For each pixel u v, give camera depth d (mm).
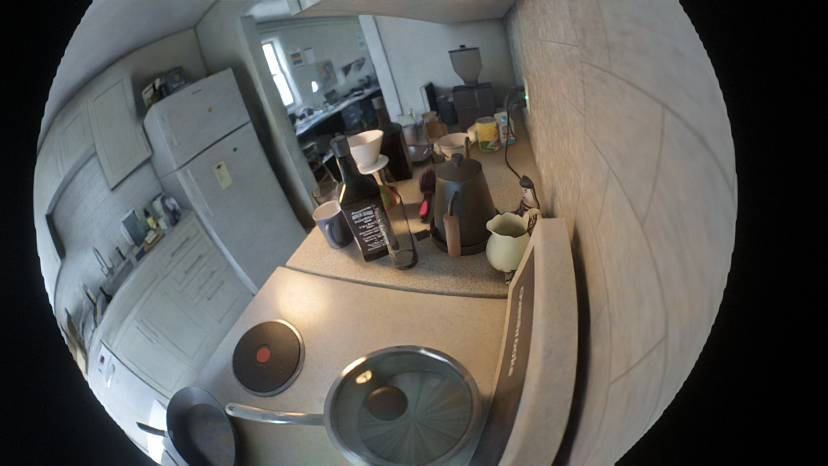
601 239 165
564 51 208
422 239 526
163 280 1074
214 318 1392
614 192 139
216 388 327
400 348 275
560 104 294
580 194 241
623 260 114
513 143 846
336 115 3424
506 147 776
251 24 1474
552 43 249
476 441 170
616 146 128
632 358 60
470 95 872
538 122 553
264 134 1992
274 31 2914
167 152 1125
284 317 489
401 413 170
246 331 462
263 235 1784
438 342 366
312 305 505
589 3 94
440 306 426
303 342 423
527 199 433
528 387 136
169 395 769
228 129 1497
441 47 1154
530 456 73
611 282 129
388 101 1434
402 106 1441
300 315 486
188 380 1035
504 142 841
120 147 946
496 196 629
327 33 3995
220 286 1450
